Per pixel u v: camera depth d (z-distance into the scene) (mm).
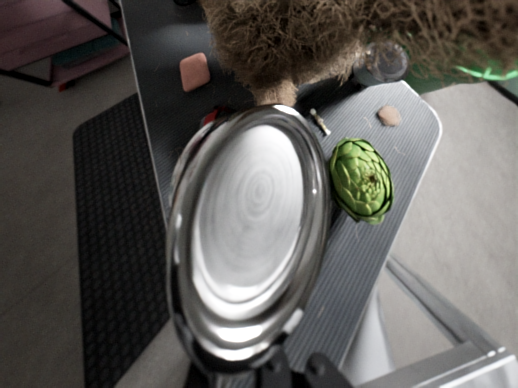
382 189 273
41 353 576
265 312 80
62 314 622
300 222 110
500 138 1187
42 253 695
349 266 293
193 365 79
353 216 266
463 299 746
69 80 1037
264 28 140
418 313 711
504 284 785
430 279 769
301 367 234
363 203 259
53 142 906
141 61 470
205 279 81
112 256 705
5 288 640
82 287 655
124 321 623
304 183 122
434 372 291
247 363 69
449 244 844
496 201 969
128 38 509
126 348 593
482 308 737
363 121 440
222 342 69
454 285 767
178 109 409
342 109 453
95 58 1129
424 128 447
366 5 104
